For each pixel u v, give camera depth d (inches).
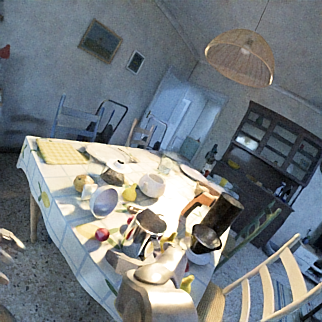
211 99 237.88
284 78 77.49
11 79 42.23
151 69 95.24
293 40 44.98
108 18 55.91
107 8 52.04
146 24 71.46
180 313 3.20
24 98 50.64
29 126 58.55
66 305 22.67
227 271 55.60
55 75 55.92
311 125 80.82
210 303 22.37
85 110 77.97
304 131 74.40
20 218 35.20
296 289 12.19
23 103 51.35
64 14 41.88
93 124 65.87
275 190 93.58
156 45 85.80
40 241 33.48
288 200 88.17
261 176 99.29
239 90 108.31
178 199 31.62
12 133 53.30
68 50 53.46
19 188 44.04
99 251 12.87
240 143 96.04
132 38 71.84
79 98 71.44
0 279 6.03
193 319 3.11
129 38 70.66
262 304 40.88
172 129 224.47
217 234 19.67
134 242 13.12
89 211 17.02
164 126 136.10
